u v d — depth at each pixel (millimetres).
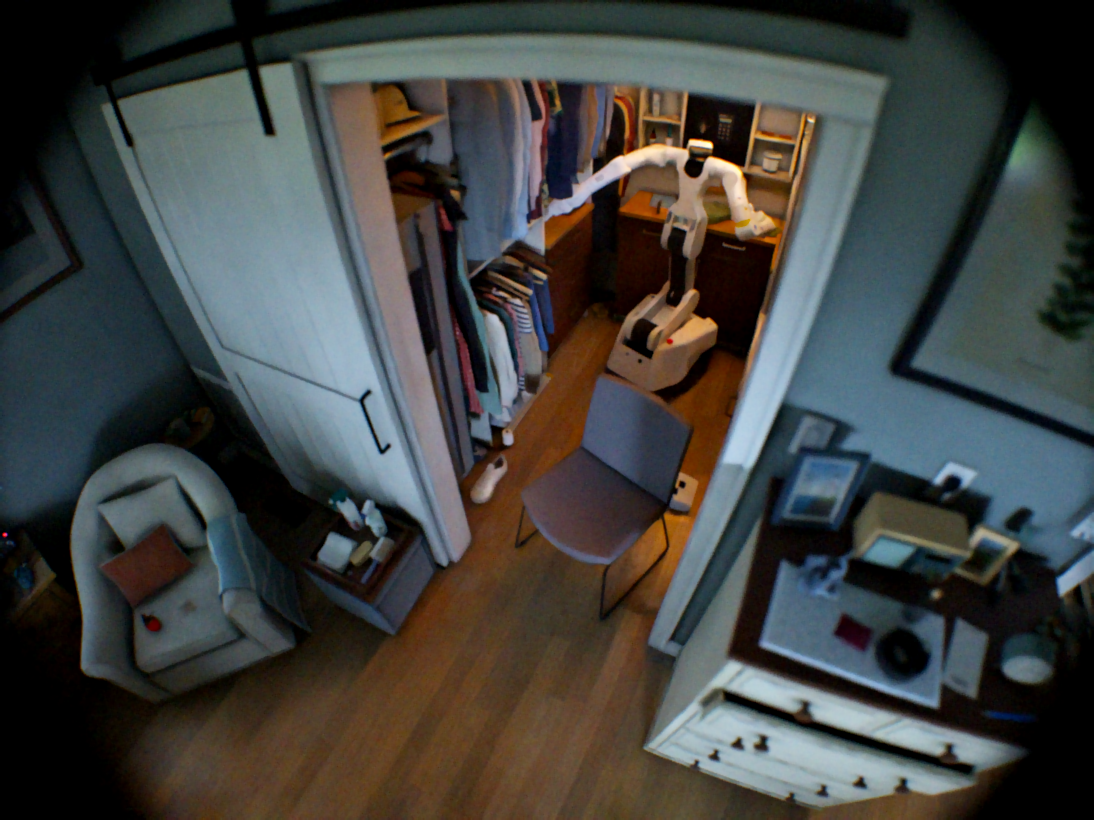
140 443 2216
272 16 786
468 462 2326
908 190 608
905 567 858
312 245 1189
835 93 564
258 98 923
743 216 2283
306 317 1443
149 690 1640
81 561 1591
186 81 1012
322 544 1968
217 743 1702
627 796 1618
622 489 2095
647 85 674
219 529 1763
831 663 769
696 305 3059
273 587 1924
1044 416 681
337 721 1817
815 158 641
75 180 1535
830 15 479
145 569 1700
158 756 1624
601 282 3984
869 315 764
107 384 1968
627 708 1862
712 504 1251
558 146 2336
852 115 572
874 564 898
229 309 1646
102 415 1980
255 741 1728
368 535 2014
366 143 1075
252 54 846
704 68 622
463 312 2024
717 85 631
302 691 1898
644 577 2280
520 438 2919
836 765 930
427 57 778
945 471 869
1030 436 732
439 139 1673
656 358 2906
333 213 1105
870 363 819
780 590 876
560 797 1625
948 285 645
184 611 1713
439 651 2047
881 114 561
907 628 796
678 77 646
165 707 1783
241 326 1686
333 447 2005
